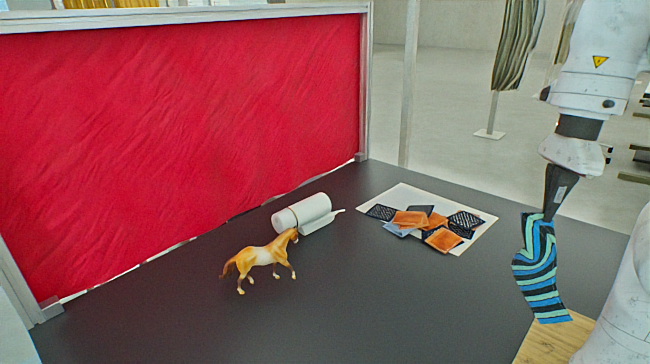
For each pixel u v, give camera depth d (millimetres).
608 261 1051
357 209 1355
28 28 722
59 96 828
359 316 893
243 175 1309
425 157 3733
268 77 1264
